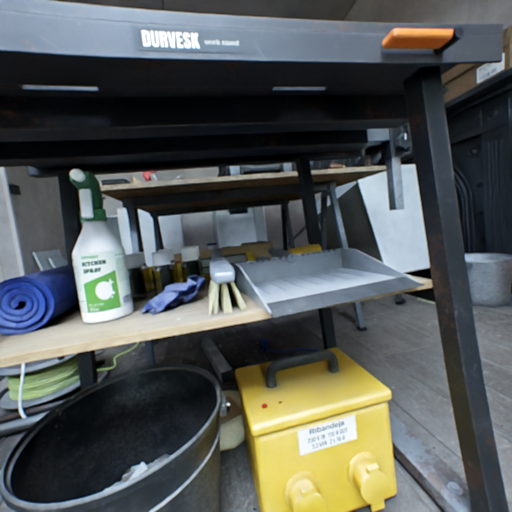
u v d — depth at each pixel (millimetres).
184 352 1286
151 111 413
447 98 1715
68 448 493
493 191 1624
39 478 434
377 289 406
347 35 320
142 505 335
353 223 1853
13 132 386
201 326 359
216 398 501
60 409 496
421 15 2034
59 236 3218
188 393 587
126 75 354
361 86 456
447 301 411
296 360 565
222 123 436
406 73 431
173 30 279
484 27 360
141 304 489
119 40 269
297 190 1380
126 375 591
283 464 469
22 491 393
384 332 1264
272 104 453
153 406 598
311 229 856
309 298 391
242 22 294
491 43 364
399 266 1639
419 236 1746
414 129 409
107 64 329
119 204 3596
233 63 353
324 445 485
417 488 548
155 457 593
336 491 494
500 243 1624
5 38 249
